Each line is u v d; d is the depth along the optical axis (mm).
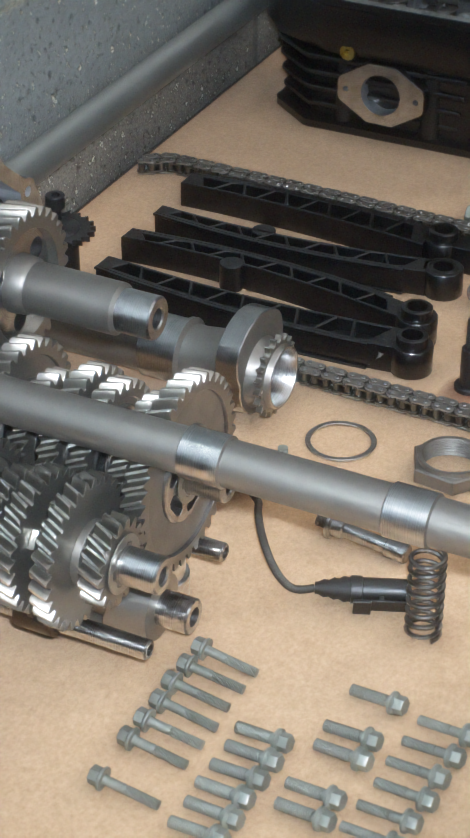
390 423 1122
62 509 849
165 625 930
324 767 883
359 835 841
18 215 923
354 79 1420
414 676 936
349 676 935
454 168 1403
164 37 1420
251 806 857
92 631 903
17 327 959
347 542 1025
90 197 1375
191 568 1006
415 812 846
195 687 918
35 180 1232
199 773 879
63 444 901
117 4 1342
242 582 996
